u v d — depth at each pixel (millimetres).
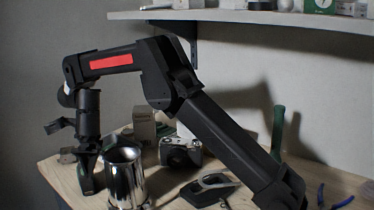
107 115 909
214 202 564
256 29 720
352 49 568
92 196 588
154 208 557
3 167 655
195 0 692
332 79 621
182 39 907
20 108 670
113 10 835
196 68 895
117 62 481
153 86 431
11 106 649
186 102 428
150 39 424
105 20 822
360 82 576
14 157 678
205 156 754
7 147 657
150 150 789
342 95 614
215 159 738
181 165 664
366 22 363
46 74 712
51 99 740
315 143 696
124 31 888
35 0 637
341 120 631
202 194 573
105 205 562
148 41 416
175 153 664
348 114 615
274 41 696
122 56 470
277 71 715
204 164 716
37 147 731
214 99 890
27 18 633
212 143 428
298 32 645
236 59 791
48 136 753
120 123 960
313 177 637
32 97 693
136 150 565
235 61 795
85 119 578
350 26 382
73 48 761
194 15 580
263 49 724
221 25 790
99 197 586
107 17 799
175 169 671
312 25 423
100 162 726
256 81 767
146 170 692
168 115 453
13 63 631
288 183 404
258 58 742
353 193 563
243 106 822
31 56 666
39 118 721
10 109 648
